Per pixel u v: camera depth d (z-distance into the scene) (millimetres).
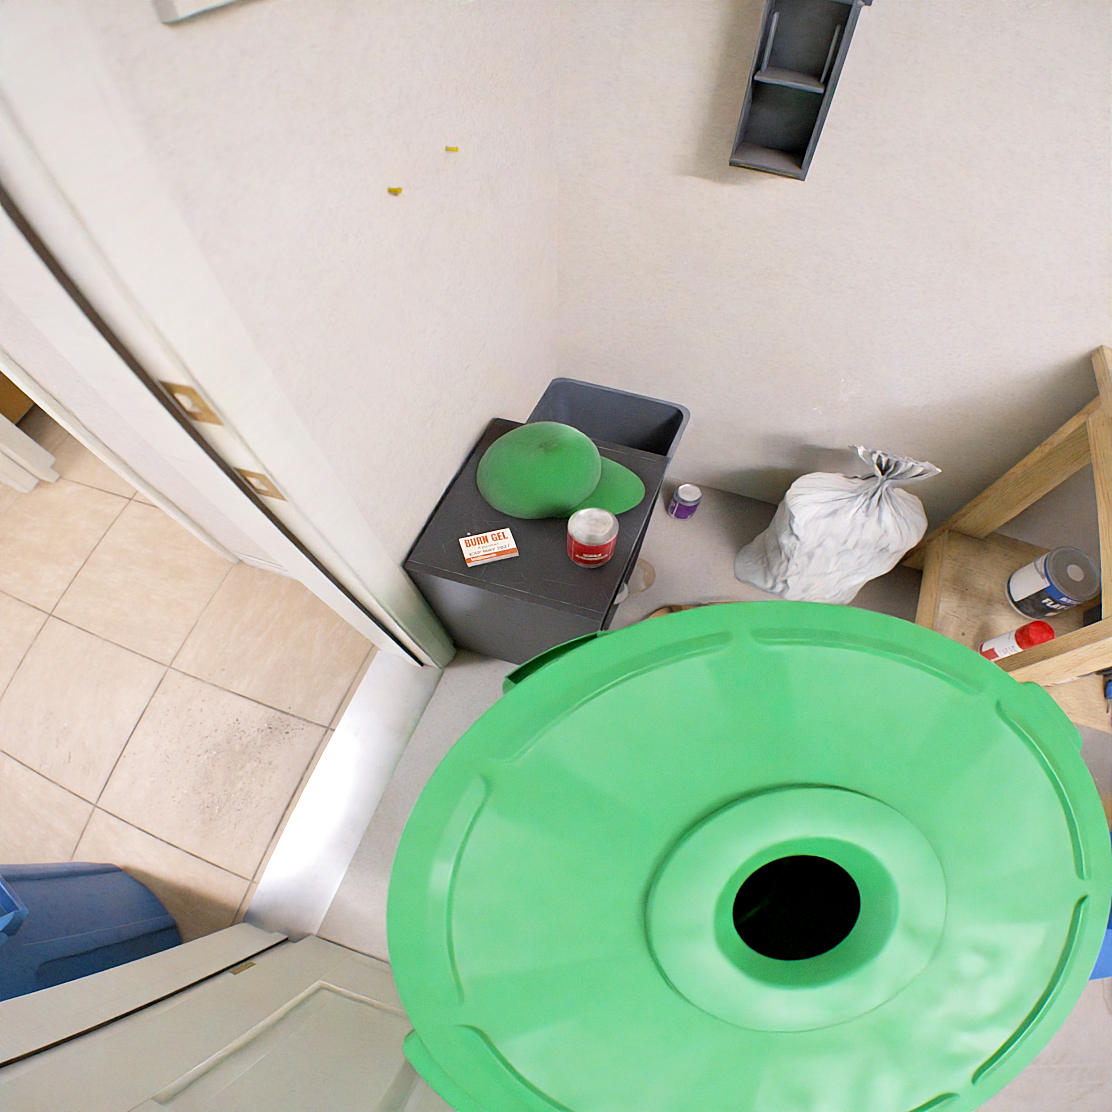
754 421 1343
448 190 604
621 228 939
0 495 1638
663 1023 426
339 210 463
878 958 437
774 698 559
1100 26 347
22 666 1390
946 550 1317
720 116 682
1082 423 893
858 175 707
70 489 1646
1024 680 914
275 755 1325
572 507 967
